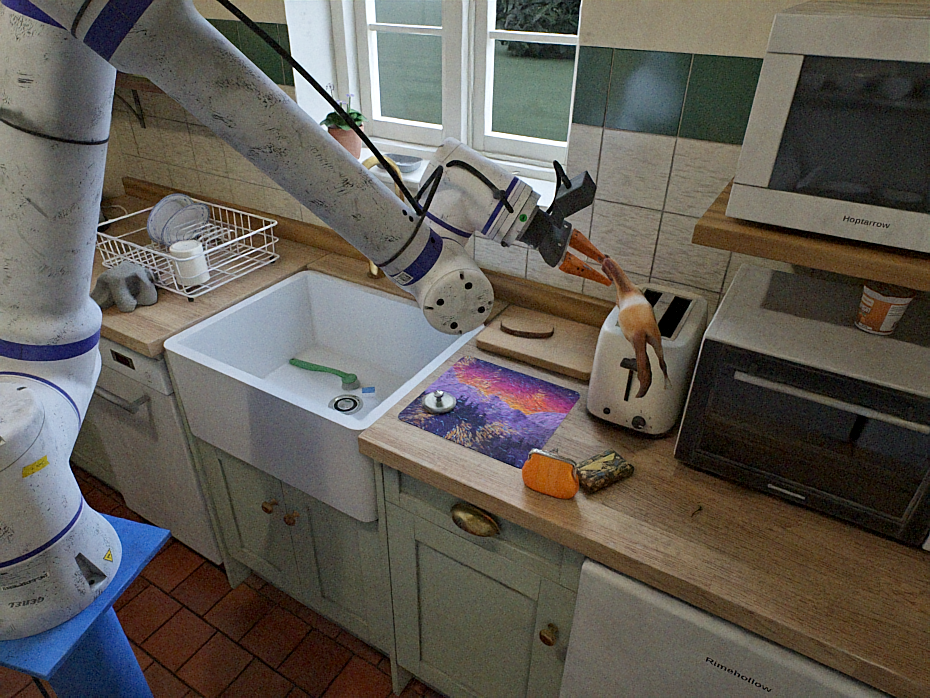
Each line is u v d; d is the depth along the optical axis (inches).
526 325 55.31
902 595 33.52
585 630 40.29
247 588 74.98
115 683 38.47
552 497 39.43
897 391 32.39
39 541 30.48
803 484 37.61
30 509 29.60
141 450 69.22
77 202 30.75
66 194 30.14
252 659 67.48
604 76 48.88
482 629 50.58
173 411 60.67
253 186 76.22
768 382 33.88
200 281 62.69
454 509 44.30
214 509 67.91
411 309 62.27
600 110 50.22
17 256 30.76
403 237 30.85
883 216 30.47
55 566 31.51
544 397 48.44
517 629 47.98
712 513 38.41
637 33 46.26
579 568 40.59
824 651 31.38
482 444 43.63
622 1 45.82
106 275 58.24
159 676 65.65
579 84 50.16
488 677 53.52
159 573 76.68
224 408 54.40
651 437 44.09
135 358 59.32
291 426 49.89
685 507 38.81
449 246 33.28
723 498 39.50
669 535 36.89
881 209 30.38
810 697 32.91
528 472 39.37
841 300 40.83
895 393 32.28
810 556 35.68
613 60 48.03
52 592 31.51
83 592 32.62
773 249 33.29
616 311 44.99
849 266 31.75
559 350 52.82
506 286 61.60
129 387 63.37
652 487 40.27
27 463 28.93
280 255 71.44
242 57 25.86
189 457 64.01
